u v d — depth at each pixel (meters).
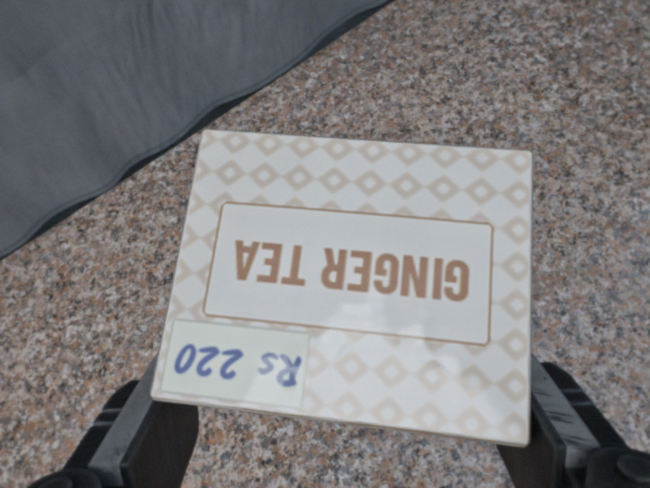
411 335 0.094
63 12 0.449
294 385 0.094
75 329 0.508
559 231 0.482
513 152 0.103
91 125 0.533
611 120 0.533
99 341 0.497
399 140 0.561
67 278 0.538
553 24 0.610
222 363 0.096
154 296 0.512
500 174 0.101
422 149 0.104
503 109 0.561
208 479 0.423
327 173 0.104
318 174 0.104
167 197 0.570
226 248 0.102
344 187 0.103
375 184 0.103
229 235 0.103
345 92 0.607
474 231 0.099
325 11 0.634
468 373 0.092
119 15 0.478
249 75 0.610
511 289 0.095
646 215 0.478
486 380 0.091
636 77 0.555
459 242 0.098
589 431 0.085
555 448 0.082
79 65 0.489
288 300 0.098
